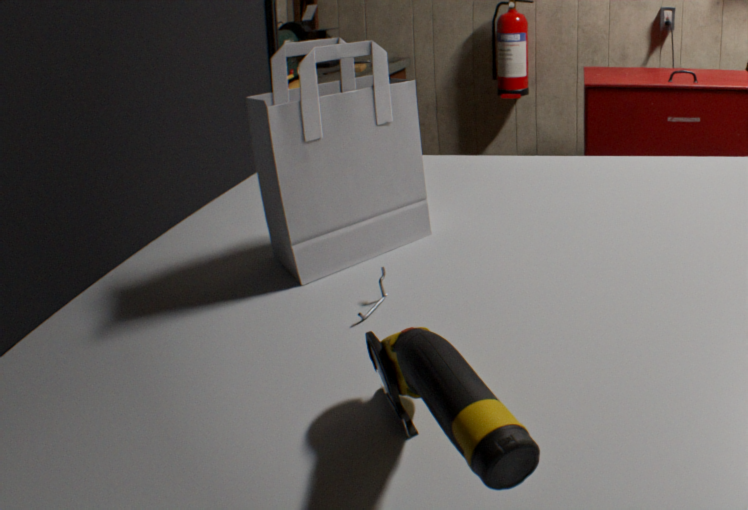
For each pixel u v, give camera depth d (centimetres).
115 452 27.4
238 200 82.1
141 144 61.4
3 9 32.7
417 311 56.5
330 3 225.8
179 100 70.9
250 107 57.4
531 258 70.8
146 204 62.4
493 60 232.6
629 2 242.0
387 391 41.0
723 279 67.0
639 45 248.8
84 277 47.6
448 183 96.9
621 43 247.6
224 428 34.4
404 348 33.2
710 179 104.3
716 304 61.3
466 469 35.9
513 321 56.4
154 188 64.5
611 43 247.2
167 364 39.7
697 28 248.9
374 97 64.0
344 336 50.3
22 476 20.3
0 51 33.1
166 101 67.4
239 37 88.3
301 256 58.1
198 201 76.5
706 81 200.1
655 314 59.0
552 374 48.2
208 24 77.6
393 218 69.7
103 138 52.9
